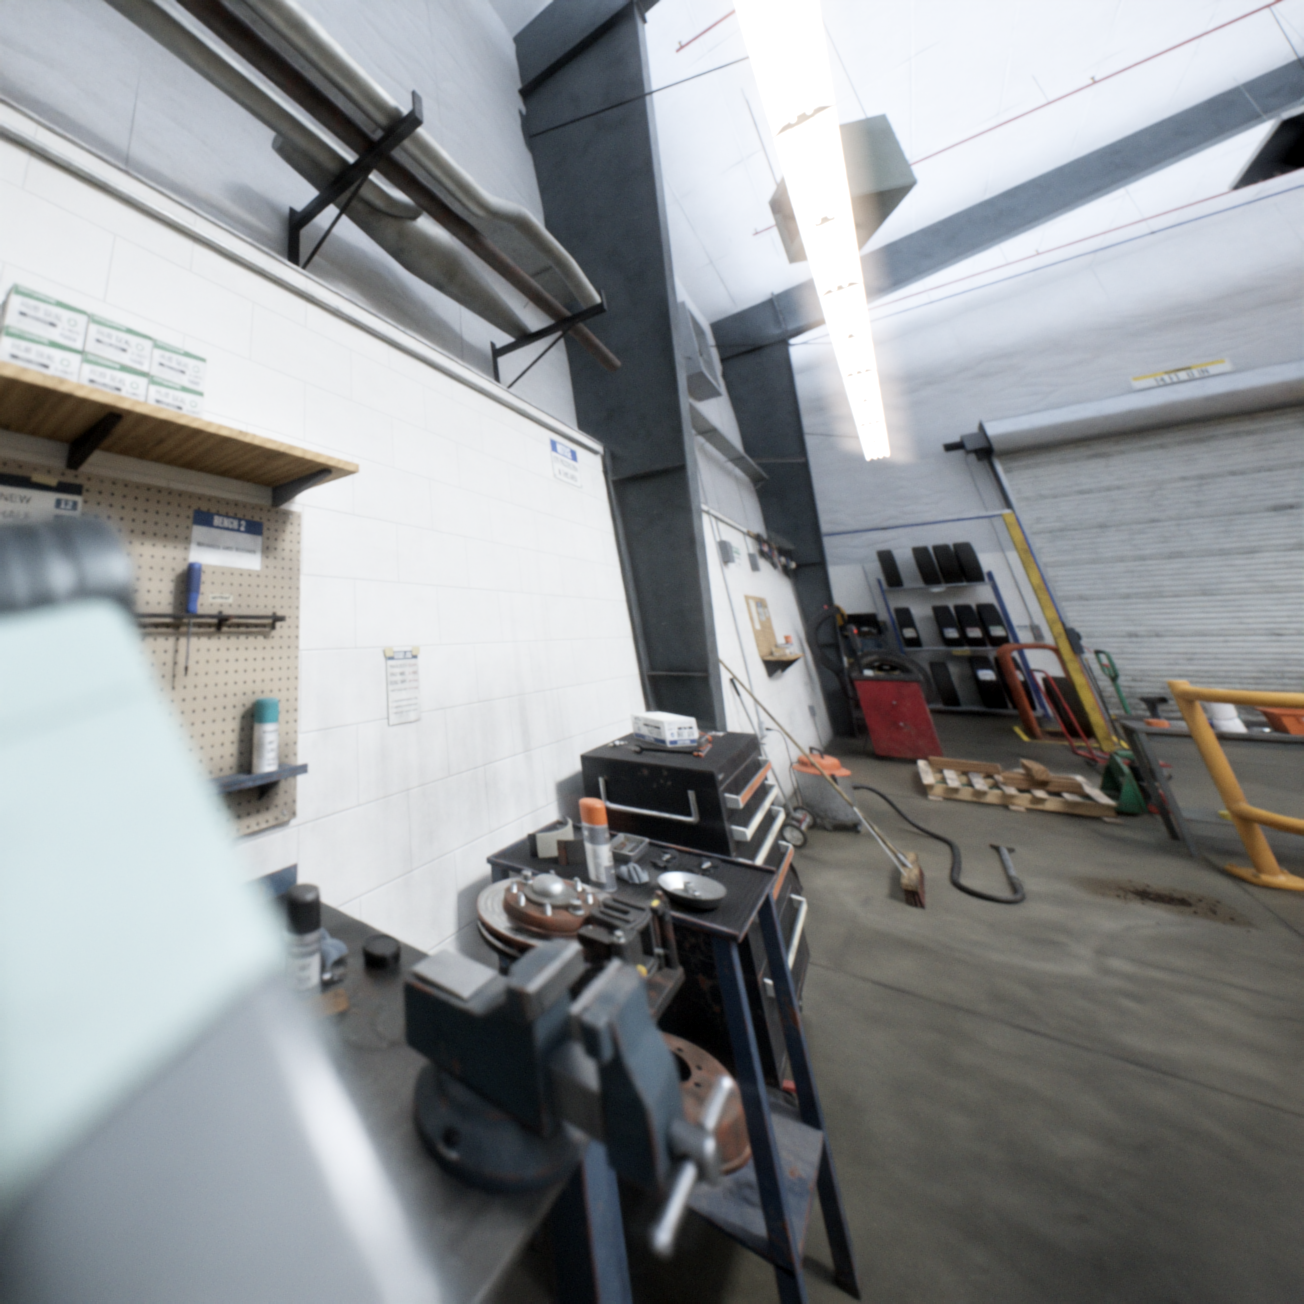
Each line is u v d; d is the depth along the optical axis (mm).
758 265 8209
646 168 3672
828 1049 1867
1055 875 3109
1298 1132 1525
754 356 8926
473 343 2874
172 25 1362
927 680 6167
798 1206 1097
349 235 2268
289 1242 101
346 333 1863
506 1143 558
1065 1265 1223
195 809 164
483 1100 594
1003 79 5760
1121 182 6461
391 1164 117
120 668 197
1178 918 2631
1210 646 7475
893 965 2320
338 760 1396
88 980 123
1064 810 4094
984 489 9434
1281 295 7764
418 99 1592
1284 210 7908
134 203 1357
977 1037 1905
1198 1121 1566
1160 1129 1544
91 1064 112
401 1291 100
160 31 1363
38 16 1472
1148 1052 1820
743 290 8762
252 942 139
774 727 4937
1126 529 8171
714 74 5410
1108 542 8266
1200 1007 2025
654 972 1039
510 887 1251
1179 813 3368
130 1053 115
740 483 7805
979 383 9766
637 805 1892
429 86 3282
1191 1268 1212
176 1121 109
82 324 972
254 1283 96
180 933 136
